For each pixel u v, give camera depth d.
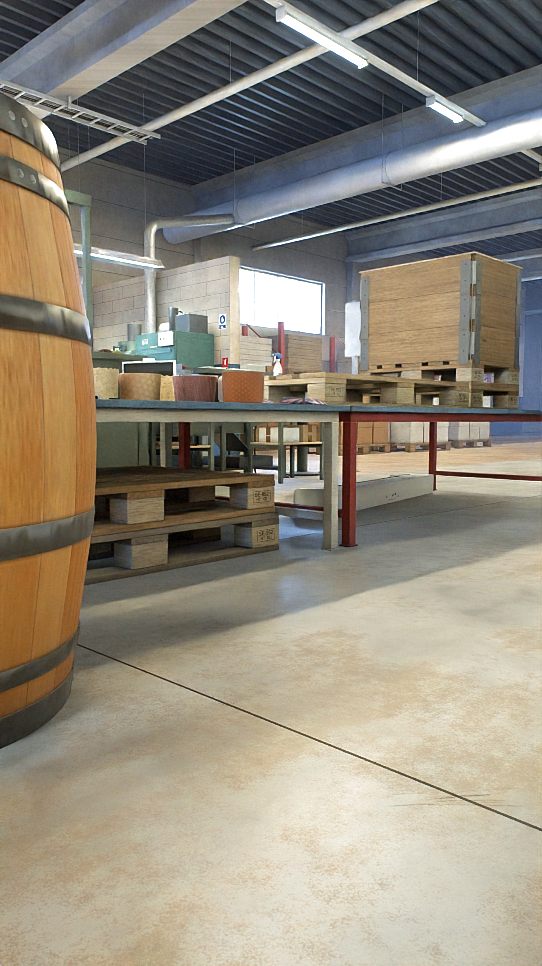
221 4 6.721
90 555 2.546
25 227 1.049
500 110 9.805
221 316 10.430
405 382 3.453
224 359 10.437
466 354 4.124
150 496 2.312
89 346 1.232
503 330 4.351
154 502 2.325
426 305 4.287
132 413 2.063
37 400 1.045
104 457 4.466
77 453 1.144
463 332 4.129
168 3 7.107
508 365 4.424
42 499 1.066
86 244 4.825
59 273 1.117
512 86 9.600
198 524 2.462
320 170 11.997
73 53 8.301
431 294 4.262
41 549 1.075
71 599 1.193
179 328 10.305
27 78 9.037
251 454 5.898
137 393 2.434
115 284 12.192
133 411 2.065
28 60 8.895
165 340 9.999
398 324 4.429
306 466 6.594
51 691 1.178
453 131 10.301
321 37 6.902
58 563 1.124
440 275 4.211
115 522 2.308
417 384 3.612
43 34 8.513
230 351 10.365
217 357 10.544
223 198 13.635
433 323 4.262
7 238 1.016
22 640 1.080
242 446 6.005
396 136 10.953
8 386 1.002
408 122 10.731
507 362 4.412
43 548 1.079
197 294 10.765
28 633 1.088
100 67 7.918
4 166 1.023
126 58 7.720
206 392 2.490
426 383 3.583
